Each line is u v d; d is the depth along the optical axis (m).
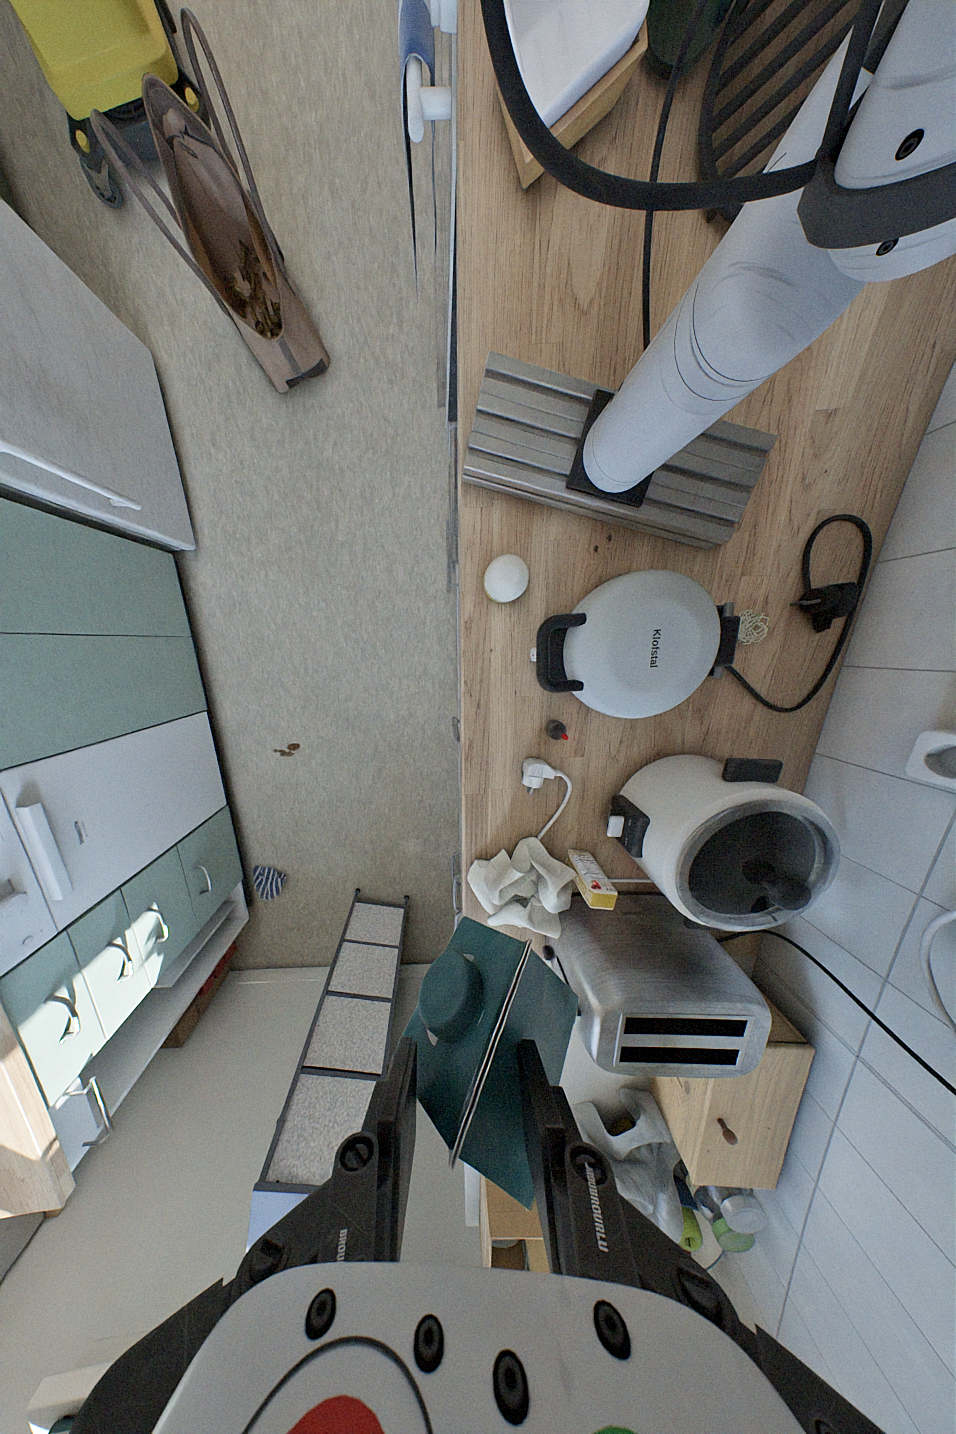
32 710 0.781
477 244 0.390
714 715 0.539
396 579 1.312
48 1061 0.819
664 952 0.504
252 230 0.956
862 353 0.421
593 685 0.439
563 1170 0.092
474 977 0.144
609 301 0.403
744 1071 0.480
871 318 0.413
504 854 0.576
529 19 0.336
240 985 1.762
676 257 0.395
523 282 0.398
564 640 0.458
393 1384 0.052
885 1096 0.502
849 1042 0.535
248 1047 1.499
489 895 0.567
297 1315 0.060
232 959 1.818
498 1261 0.841
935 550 0.430
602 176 0.144
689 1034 0.463
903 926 0.466
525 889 0.595
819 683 0.521
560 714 0.537
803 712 0.539
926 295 0.410
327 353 1.117
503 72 0.116
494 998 0.137
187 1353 0.068
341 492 1.232
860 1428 0.063
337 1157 0.090
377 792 1.559
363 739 1.489
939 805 0.429
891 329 0.416
